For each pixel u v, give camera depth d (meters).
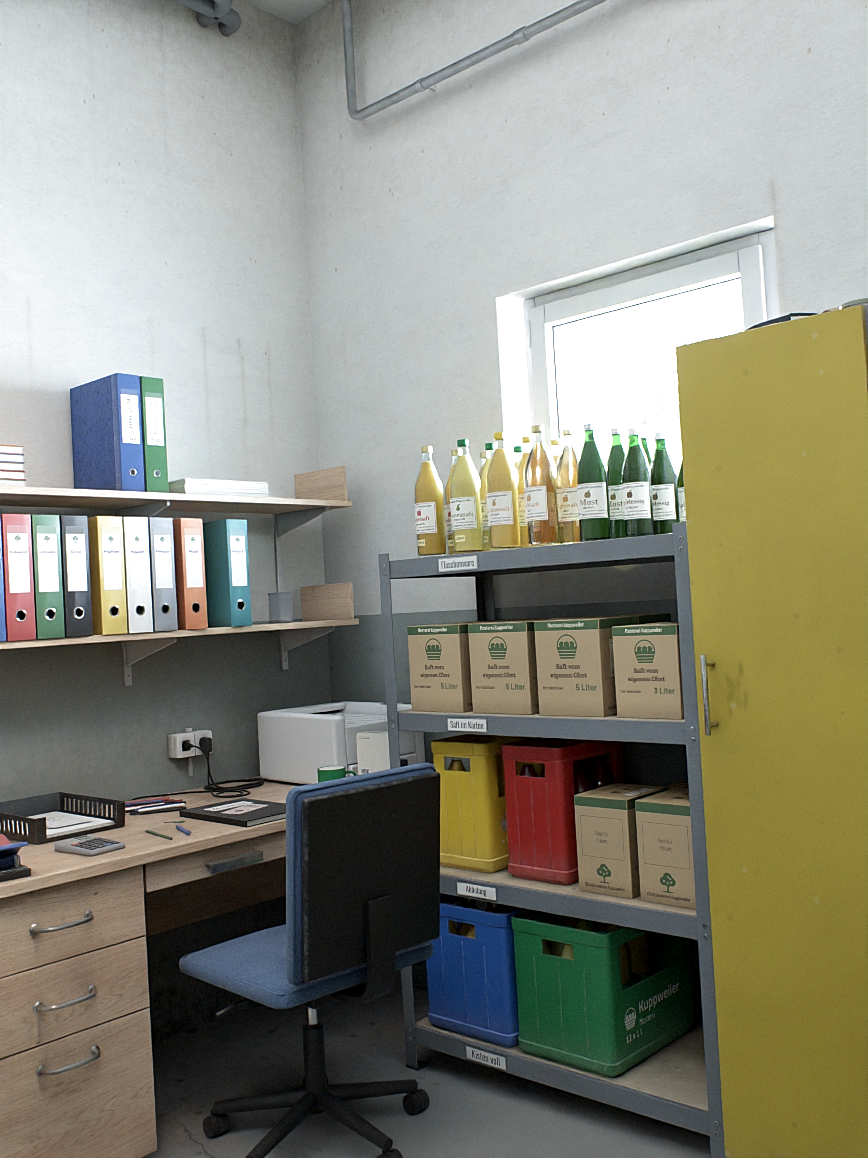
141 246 3.434
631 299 3.113
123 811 2.846
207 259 3.620
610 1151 2.500
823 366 2.147
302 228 3.938
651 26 2.981
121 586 2.974
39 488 2.824
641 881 2.568
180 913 3.283
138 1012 2.506
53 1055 2.349
